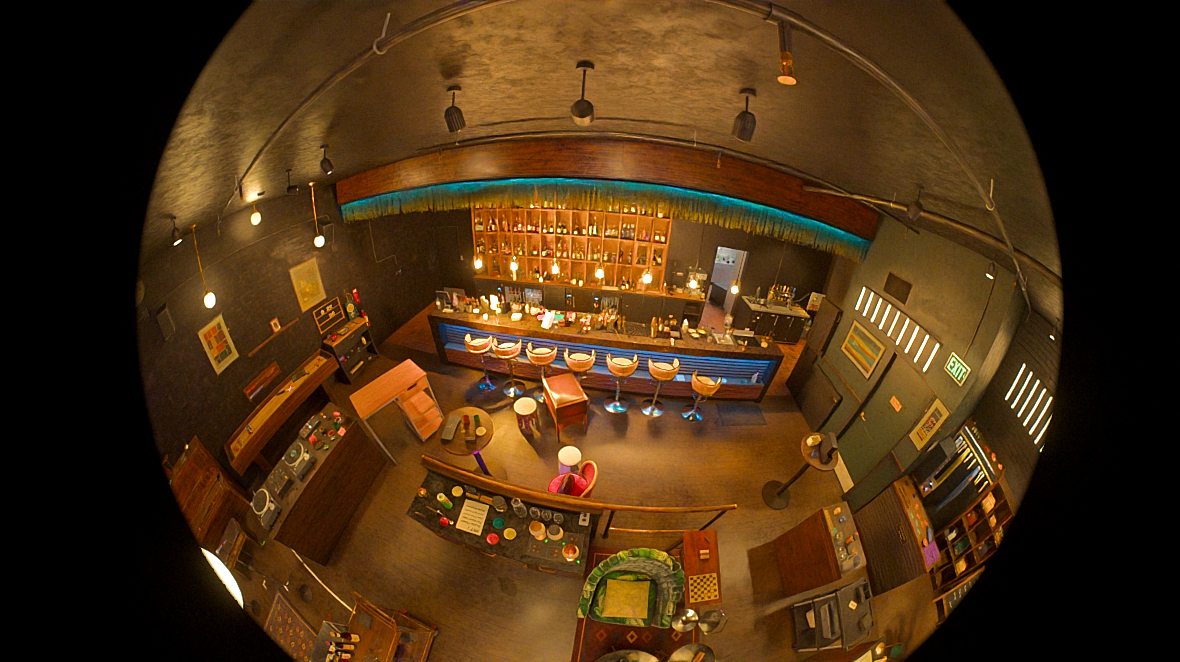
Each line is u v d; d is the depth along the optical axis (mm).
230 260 949
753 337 3867
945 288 1068
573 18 388
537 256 5737
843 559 854
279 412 1597
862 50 163
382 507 1817
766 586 1320
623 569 1545
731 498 2452
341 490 1501
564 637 1057
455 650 661
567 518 1629
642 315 5839
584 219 5526
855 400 2408
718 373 3944
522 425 3337
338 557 960
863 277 2528
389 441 2680
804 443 2014
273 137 274
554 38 491
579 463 2623
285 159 677
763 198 2408
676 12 324
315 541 821
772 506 2218
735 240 5338
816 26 149
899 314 1809
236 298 1128
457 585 1343
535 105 1204
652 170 2479
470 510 1547
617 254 5472
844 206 2211
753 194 2421
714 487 2627
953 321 943
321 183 2228
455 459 2740
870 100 319
